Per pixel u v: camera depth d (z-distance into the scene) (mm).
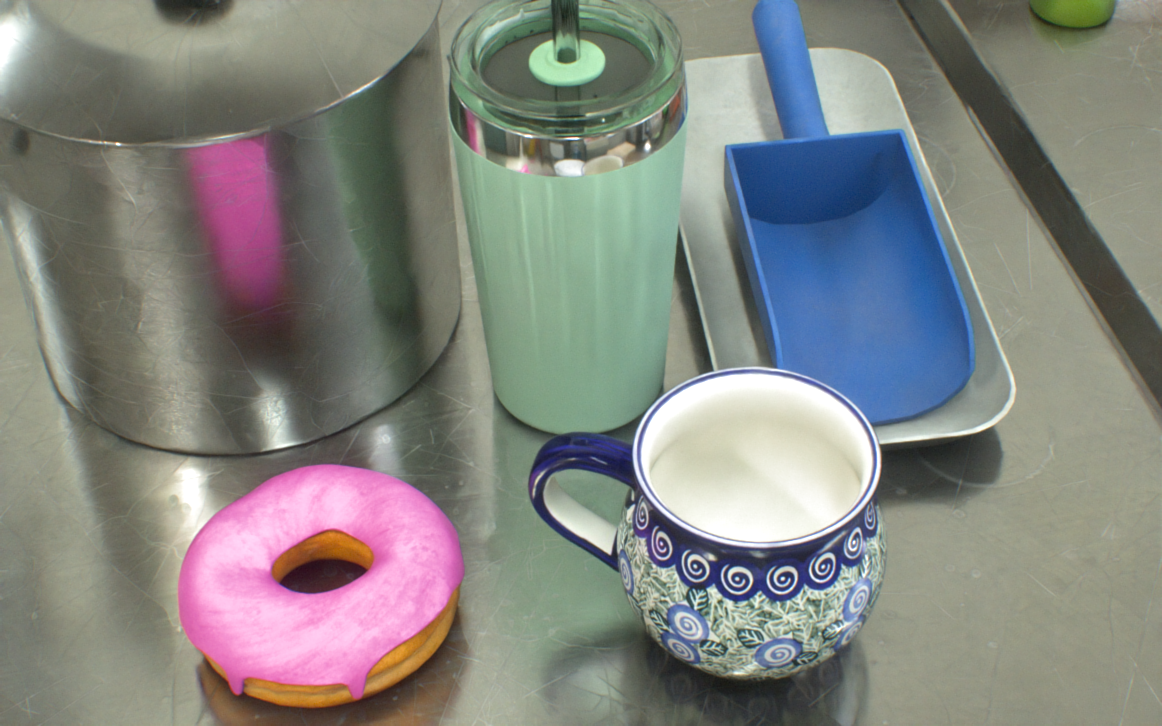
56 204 703
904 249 835
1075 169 1002
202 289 717
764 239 856
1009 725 678
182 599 692
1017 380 803
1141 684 689
